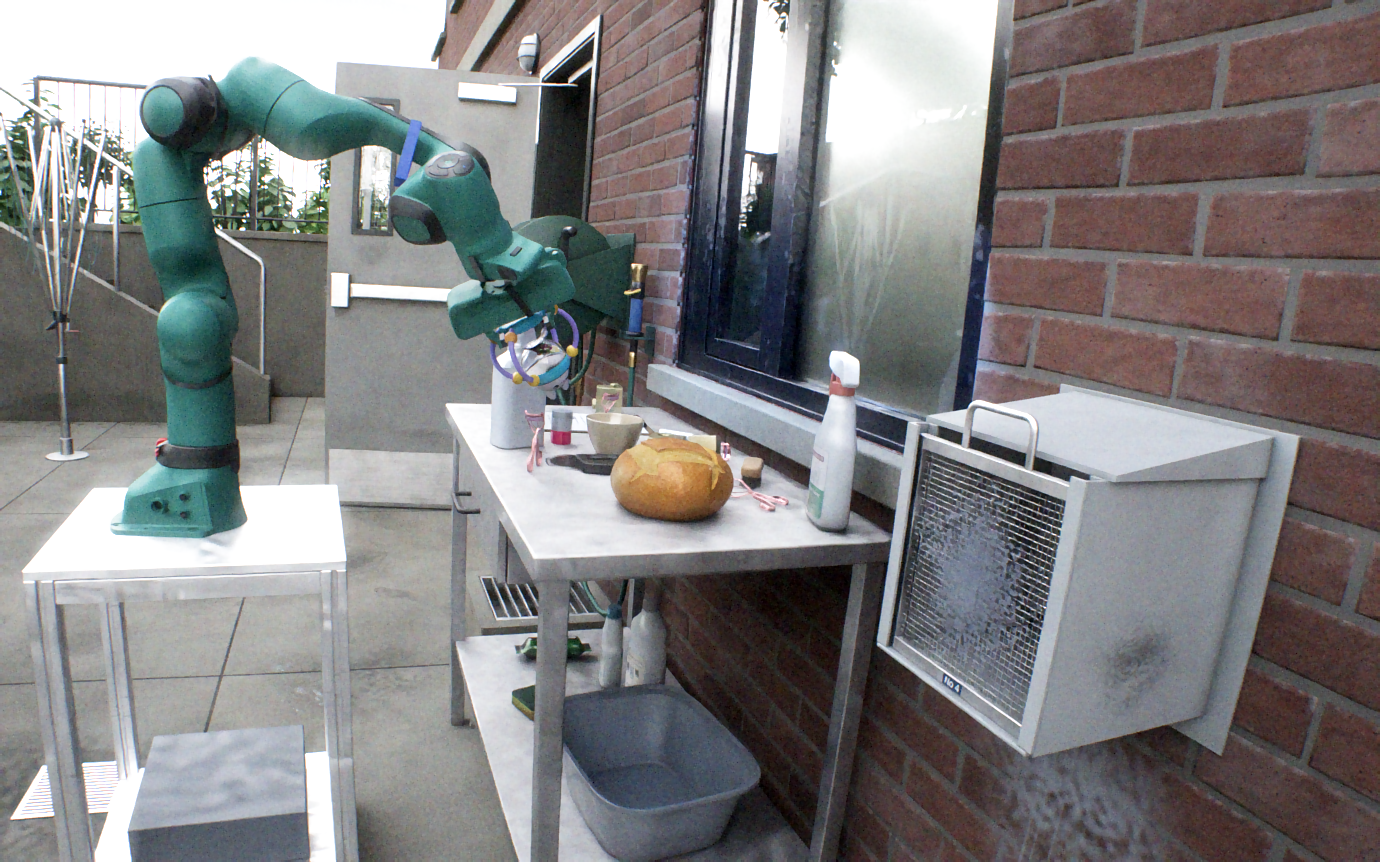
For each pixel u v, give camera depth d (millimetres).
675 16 2241
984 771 1114
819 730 1531
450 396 3984
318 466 4670
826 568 1518
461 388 3986
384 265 3804
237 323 1373
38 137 5753
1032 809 1025
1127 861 878
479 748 2106
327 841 1473
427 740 2114
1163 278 858
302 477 4418
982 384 1136
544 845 1173
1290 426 728
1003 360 1096
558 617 1106
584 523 1209
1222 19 778
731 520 1286
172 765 1472
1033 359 1049
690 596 2121
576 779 1458
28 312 4960
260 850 1381
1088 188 957
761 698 1749
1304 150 707
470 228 1182
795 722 1617
